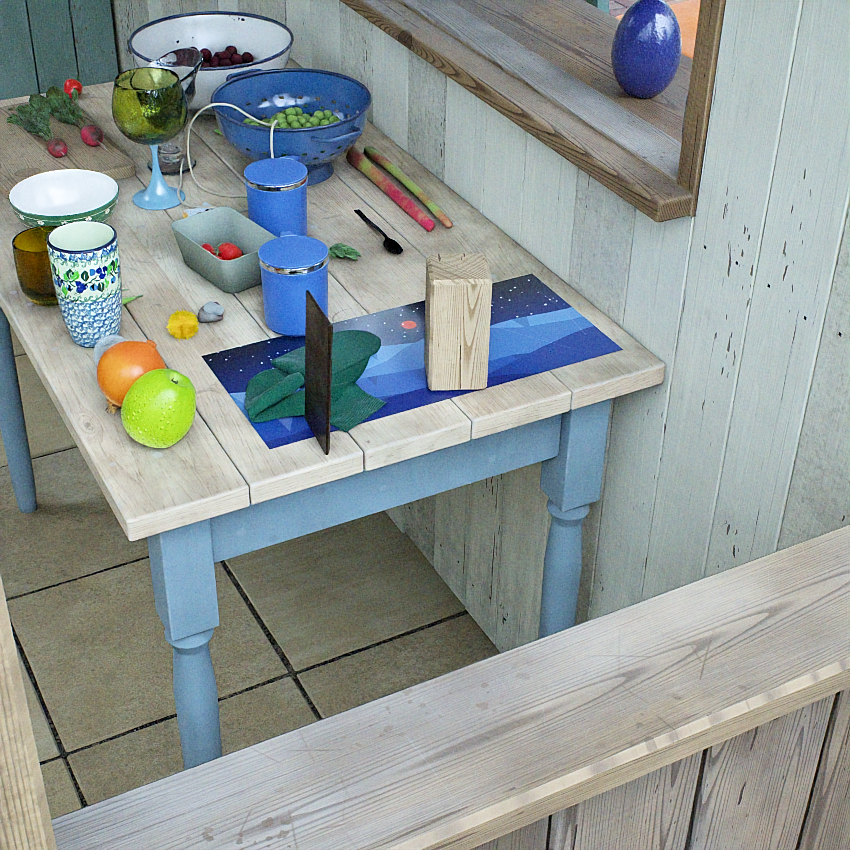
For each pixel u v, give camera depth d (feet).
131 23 11.341
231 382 5.494
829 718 3.455
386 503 5.629
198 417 5.301
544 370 5.603
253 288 6.115
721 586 3.327
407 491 5.650
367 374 5.558
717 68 4.936
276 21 7.860
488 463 5.787
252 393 5.418
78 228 5.603
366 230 6.582
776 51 4.644
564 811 3.082
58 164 6.983
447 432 5.283
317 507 5.462
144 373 5.201
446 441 5.305
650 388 5.854
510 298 6.071
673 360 5.656
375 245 6.461
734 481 5.487
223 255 6.225
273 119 7.117
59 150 6.999
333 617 8.227
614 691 3.041
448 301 5.226
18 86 11.598
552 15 6.850
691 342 5.505
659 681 3.068
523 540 7.316
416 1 6.929
